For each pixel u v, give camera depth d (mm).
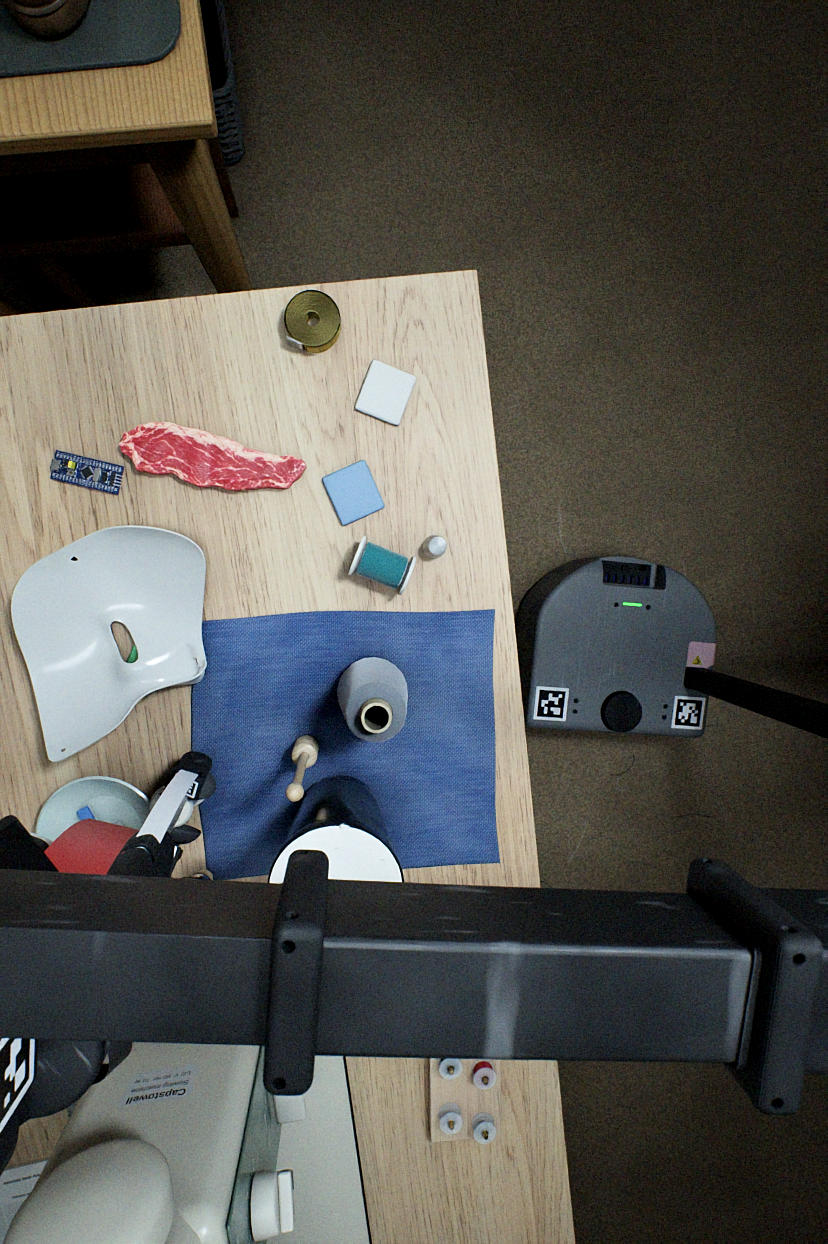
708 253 1264
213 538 516
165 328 498
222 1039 168
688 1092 1438
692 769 1364
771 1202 1482
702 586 1328
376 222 1212
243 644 525
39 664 500
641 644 1162
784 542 1332
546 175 1227
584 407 1275
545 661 1152
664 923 186
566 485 1287
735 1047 177
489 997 170
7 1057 189
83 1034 165
